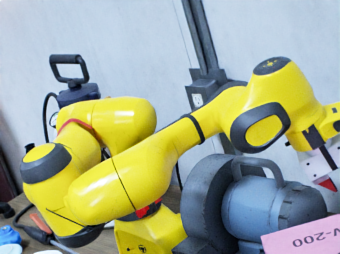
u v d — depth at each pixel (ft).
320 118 4.839
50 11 7.590
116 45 7.142
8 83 8.839
